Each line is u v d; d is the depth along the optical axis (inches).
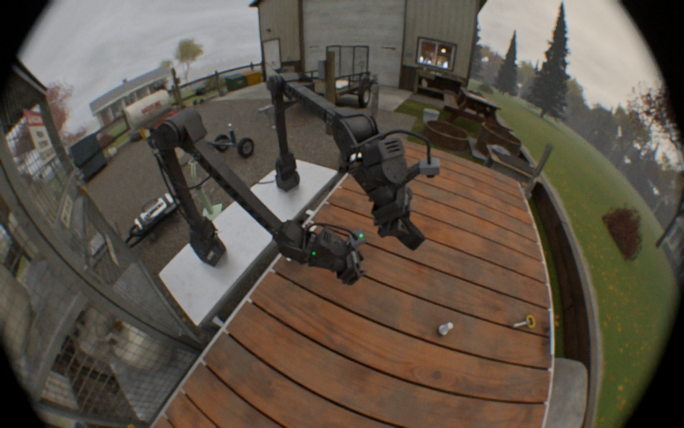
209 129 135.94
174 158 15.58
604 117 459.88
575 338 21.82
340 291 24.90
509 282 23.70
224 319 40.11
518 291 22.31
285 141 31.95
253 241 30.43
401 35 196.58
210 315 22.37
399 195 15.11
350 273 21.23
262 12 228.23
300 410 14.57
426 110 132.71
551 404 10.53
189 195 19.32
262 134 115.82
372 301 23.83
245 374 16.89
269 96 206.81
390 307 23.14
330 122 15.97
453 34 158.48
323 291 24.90
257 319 21.90
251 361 18.09
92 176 106.72
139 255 50.61
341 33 227.45
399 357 18.66
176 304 40.86
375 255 28.82
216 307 23.20
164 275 24.78
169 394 21.95
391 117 139.18
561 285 38.05
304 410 14.59
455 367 16.78
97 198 78.97
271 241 30.84
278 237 19.17
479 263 26.82
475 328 19.78
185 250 28.60
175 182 15.75
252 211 18.19
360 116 14.41
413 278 25.93
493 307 21.39
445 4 133.16
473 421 11.31
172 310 36.25
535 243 28.64
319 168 45.09
